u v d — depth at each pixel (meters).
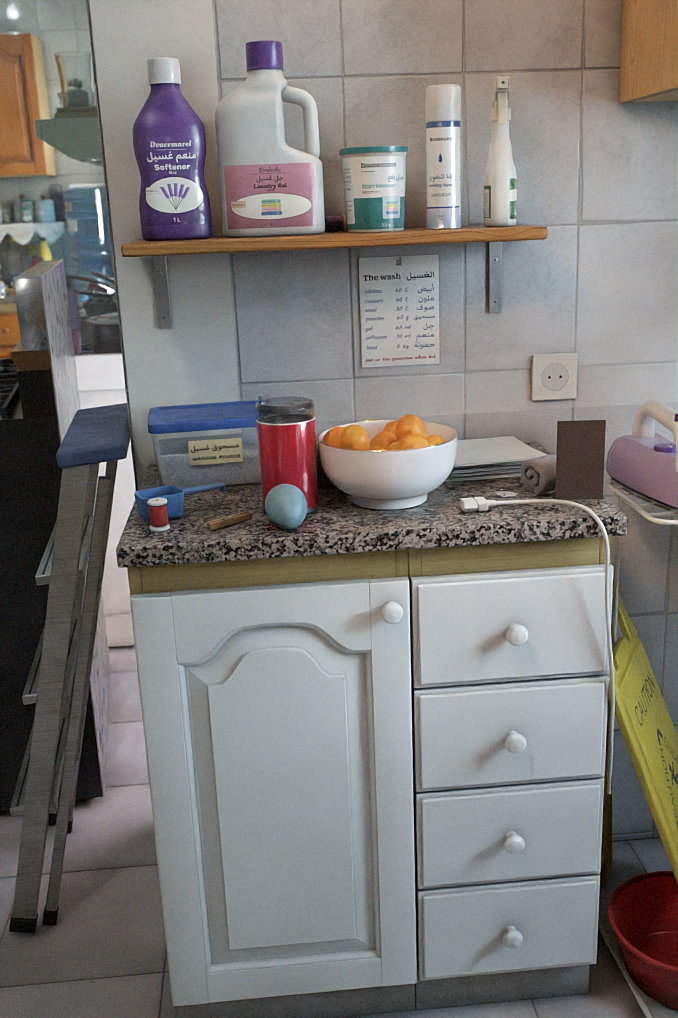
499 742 1.537
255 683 1.475
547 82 1.698
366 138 1.699
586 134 1.728
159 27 1.623
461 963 1.649
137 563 1.385
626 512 1.934
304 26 1.641
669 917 1.868
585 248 1.783
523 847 1.565
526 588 1.467
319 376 1.808
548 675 1.517
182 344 1.770
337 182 1.715
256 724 1.495
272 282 1.753
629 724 1.698
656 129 1.735
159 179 1.566
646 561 1.967
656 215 1.777
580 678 1.525
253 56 1.539
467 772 1.547
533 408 1.859
